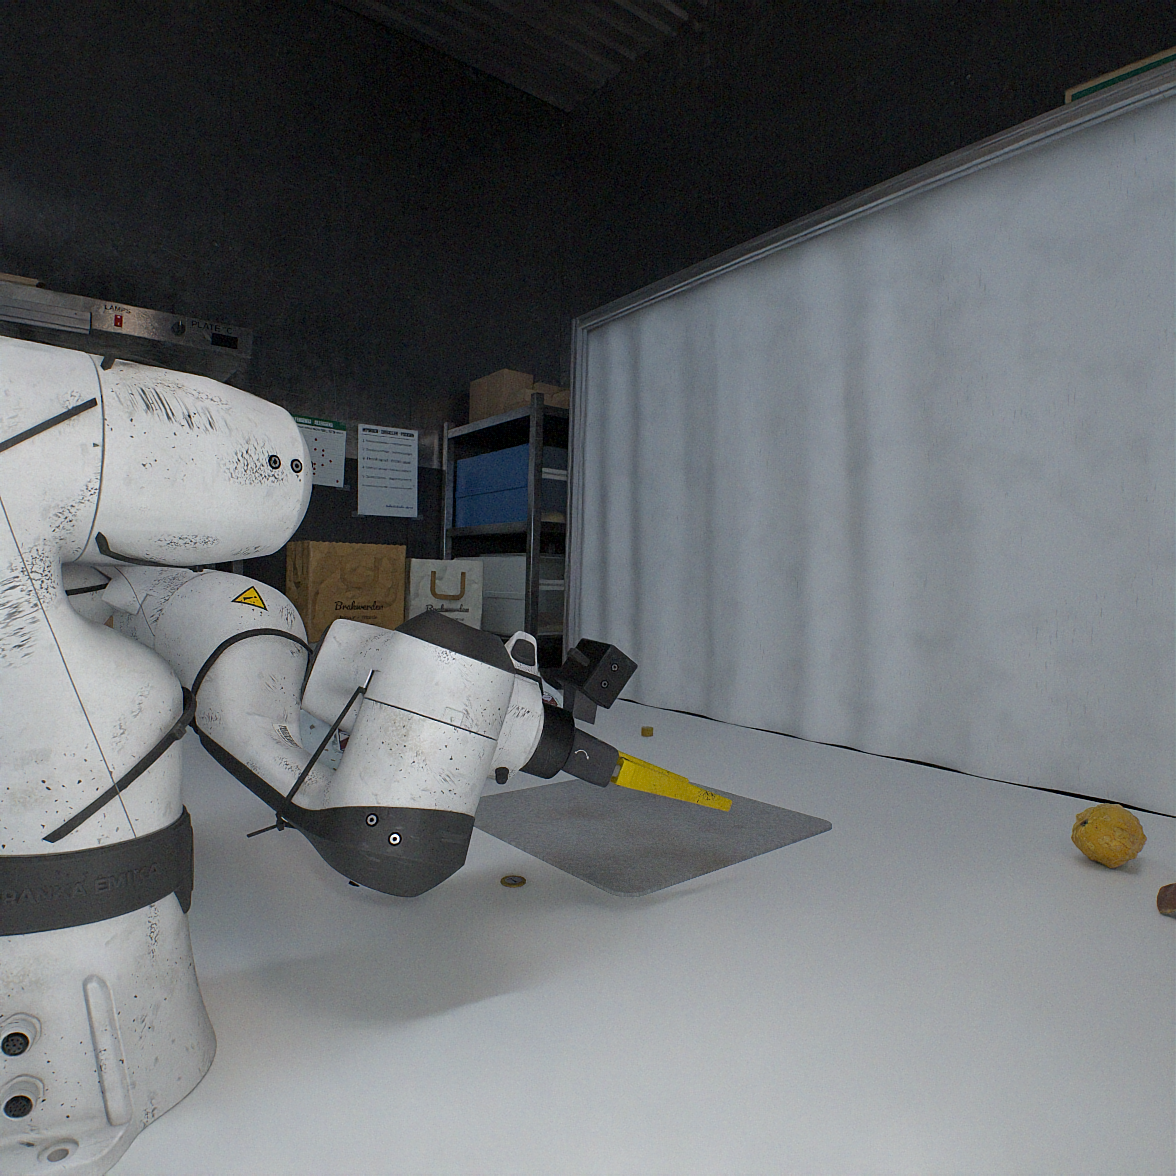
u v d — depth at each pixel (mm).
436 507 2638
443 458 2620
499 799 935
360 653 517
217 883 654
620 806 920
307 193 2324
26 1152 317
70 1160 315
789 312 1436
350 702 496
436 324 2615
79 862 342
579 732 641
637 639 1786
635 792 985
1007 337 1107
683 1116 379
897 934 594
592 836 807
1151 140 945
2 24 1815
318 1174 331
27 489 328
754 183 2173
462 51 2574
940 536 1194
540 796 954
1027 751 1075
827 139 1974
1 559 320
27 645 330
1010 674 1096
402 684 476
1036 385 1076
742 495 1522
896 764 1197
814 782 1074
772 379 1475
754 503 1503
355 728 487
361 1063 414
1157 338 944
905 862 757
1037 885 697
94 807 349
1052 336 1059
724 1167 344
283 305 2295
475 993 494
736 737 1391
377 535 2509
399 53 2490
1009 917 626
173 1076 372
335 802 468
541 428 2181
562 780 1052
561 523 2238
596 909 632
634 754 1228
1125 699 982
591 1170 341
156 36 2039
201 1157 336
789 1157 351
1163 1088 397
